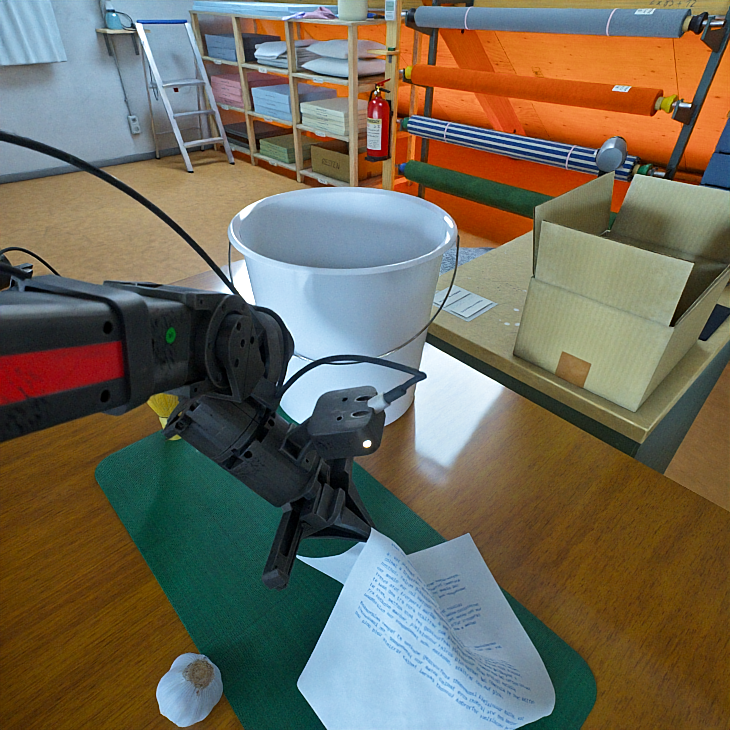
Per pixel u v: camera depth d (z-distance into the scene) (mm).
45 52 3646
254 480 358
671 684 436
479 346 876
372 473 619
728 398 1910
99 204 3587
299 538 359
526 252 1195
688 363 836
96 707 419
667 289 616
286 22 3426
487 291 1036
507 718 383
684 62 3014
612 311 692
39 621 474
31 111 3851
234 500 583
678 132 3725
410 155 3887
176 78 4442
